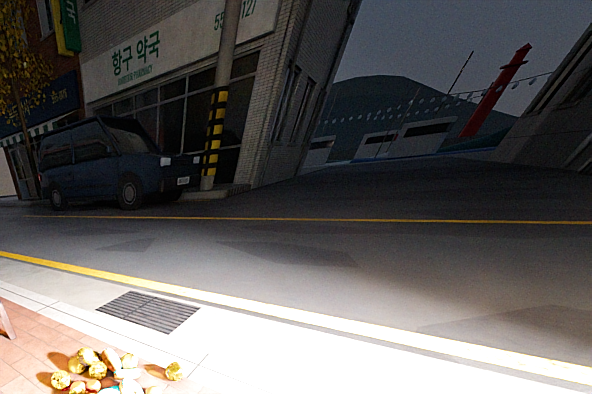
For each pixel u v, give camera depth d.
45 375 0.862
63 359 0.931
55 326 1.156
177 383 0.770
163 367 0.840
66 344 1.017
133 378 0.739
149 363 0.864
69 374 0.854
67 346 1.004
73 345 1.006
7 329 1.050
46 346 1.018
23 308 1.366
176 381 0.777
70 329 1.119
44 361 0.932
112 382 0.801
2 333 1.147
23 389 0.812
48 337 1.078
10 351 1.012
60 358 0.938
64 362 0.915
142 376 0.811
